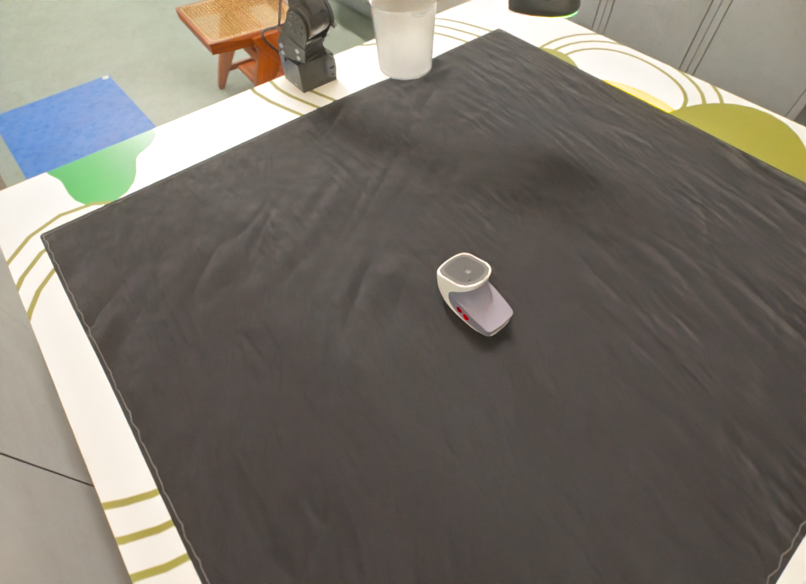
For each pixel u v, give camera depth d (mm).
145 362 662
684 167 902
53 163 2072
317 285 740
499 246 785
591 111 1014
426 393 631
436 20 1274
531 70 1115
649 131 970
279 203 851
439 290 732
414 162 916
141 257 778
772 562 510
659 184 873
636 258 767
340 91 1069
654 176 887
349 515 542
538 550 519
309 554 519
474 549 520
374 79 1098
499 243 789
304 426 606
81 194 873
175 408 621
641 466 571
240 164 918
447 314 706
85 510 788
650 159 916
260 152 939
